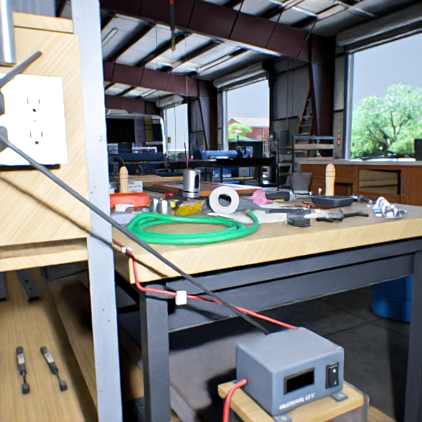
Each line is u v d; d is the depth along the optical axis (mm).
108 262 594
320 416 631
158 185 1908
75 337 1851
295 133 14411
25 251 572
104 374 613
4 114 461
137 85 17344
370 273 1020
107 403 622
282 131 14823
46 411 806
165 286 698
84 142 553
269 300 874
